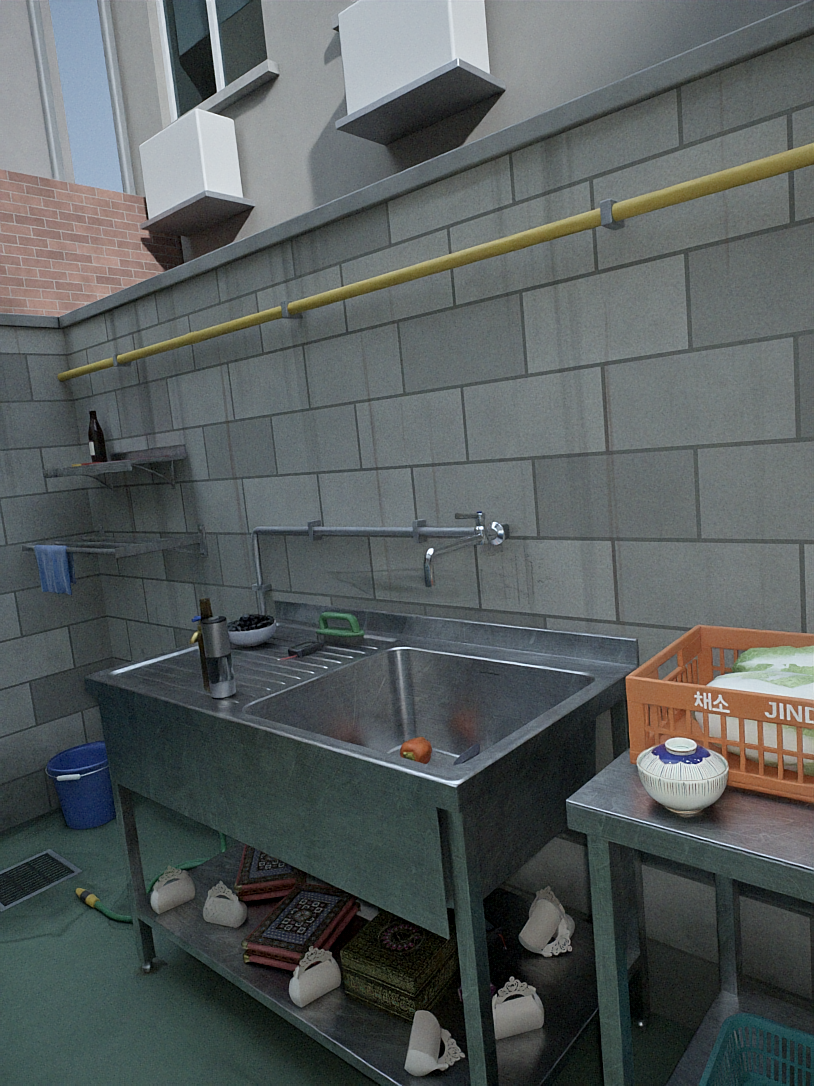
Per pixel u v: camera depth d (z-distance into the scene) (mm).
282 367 2406
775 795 1109
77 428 3388
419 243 1969
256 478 2587
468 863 1266
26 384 3221
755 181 1425
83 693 3426
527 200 1744
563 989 1692
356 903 2048
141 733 1931
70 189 5495
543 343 1776
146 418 2996
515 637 1934
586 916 1960
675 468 1615
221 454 2700
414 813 1301
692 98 1475
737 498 1540
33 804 3267
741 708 1107
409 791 1291
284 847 1582
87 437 3348
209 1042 1913
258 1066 1823
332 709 1909
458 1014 1649
